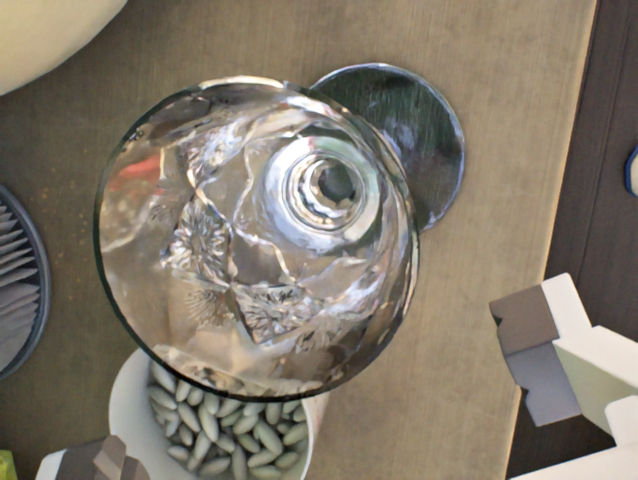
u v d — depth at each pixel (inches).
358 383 13.63
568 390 5.59
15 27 9.81
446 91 12.44
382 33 12.46
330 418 13.85
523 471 36.25
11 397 15.03
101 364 14.52
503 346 5.50
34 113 13.85
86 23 11.22
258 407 12.33
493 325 12.99
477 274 12.88
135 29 13.22
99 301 14.29
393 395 13.55
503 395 13.18
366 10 12.44
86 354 14.54
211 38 13.00
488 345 13.07
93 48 13.42
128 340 14.32
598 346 5.13
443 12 12.23
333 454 13.97
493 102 12.33
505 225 12.65
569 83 12.07
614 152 32.92
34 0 9.62
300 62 12.79
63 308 14.46
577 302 5.52
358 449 13.86
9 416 15.11
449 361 13.25
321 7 12.57
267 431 12.46
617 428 4.56
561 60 12.03
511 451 36.17
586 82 32.61
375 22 12.45
